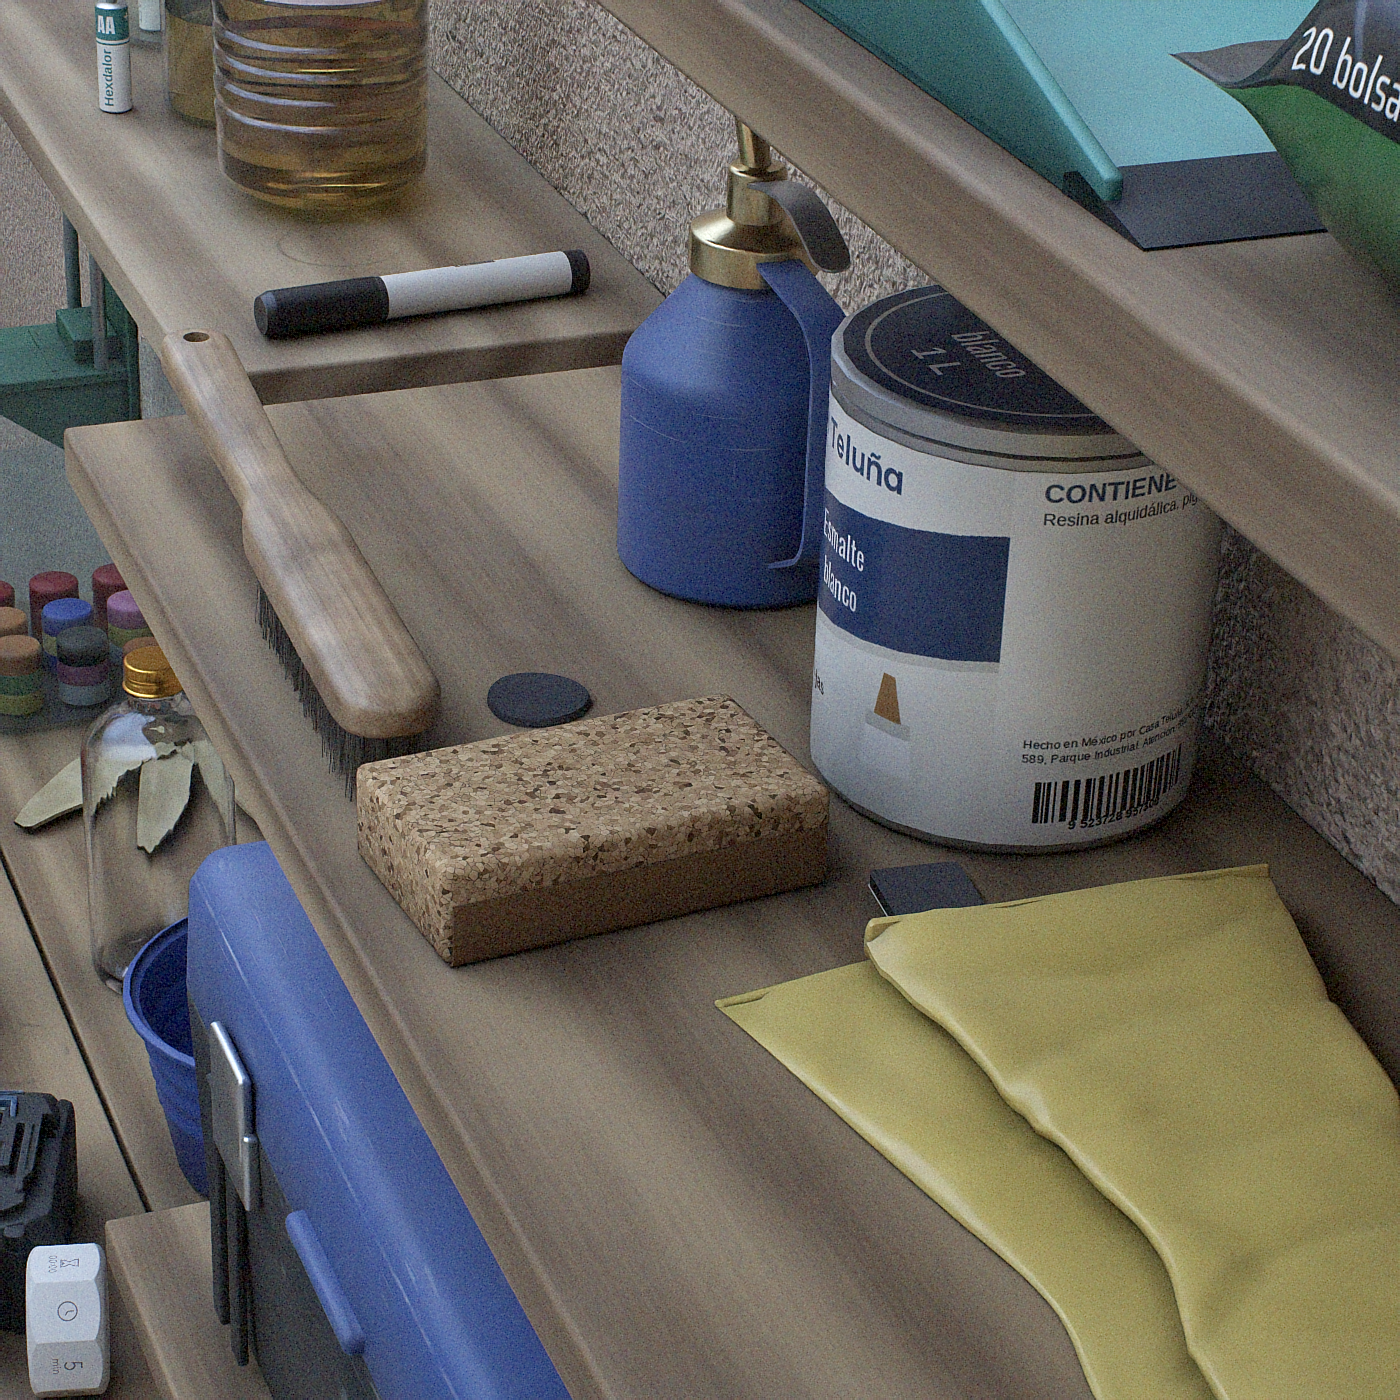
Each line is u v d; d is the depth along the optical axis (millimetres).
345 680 934
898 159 502
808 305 1006
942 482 888
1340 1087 814
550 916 879
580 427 1181
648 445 1048
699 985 871
